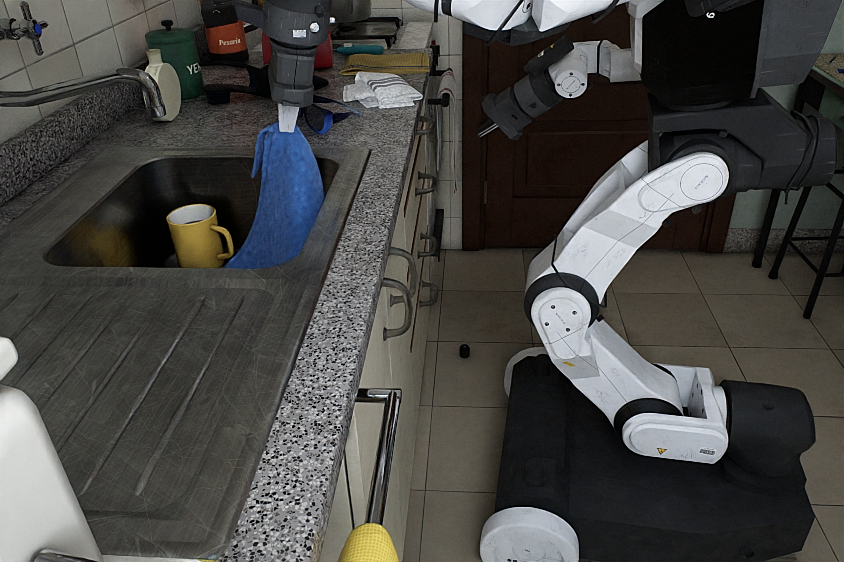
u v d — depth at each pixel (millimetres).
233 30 1621
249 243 1084
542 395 1652
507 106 1493
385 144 1159
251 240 1083
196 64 1412
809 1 935
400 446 1308
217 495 522
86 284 803
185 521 502
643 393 1397
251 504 516
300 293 762
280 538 489
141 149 1166
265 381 635
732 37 964
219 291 783
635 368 1408
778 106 1097
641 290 2380
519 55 2276
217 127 1262
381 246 854
